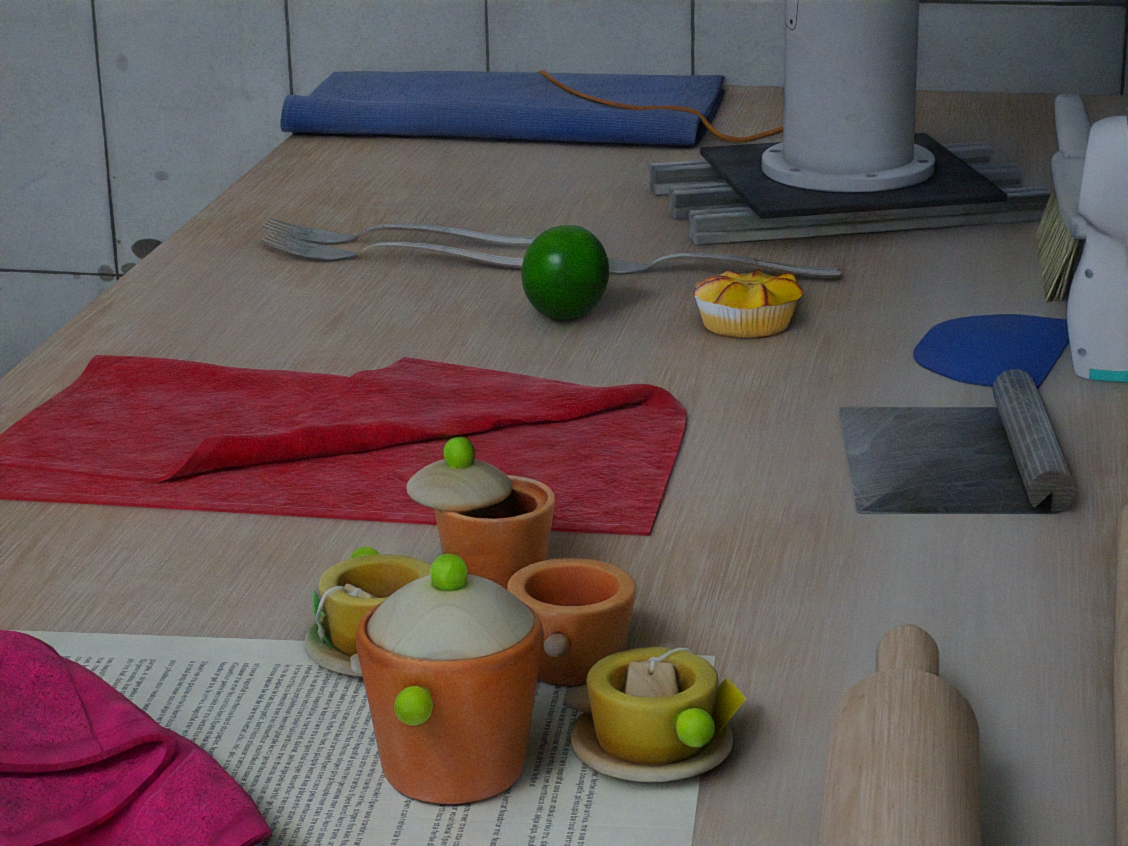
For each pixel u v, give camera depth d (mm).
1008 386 1297
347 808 928
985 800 926
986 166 1734
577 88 2025
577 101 1993
